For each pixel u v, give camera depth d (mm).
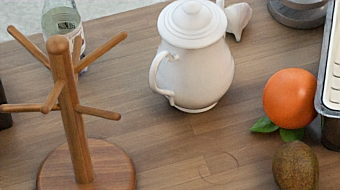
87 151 1269
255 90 1454
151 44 1534
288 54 1504
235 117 1417
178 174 1348
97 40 1546
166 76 1357
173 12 1316
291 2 1505
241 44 1525
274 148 1372
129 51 1525
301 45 1517
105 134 1406
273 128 1390
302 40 1525
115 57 1517
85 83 1480
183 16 1298
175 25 1303
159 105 1441
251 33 1541
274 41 1526
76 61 1208
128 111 1436
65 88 1144
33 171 1363
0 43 1553
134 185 1325
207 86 1350
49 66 1144
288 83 1323
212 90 1358
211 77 1344
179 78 1344
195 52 1306
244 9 1510
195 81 1341
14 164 1374
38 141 1402
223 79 1362
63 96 1157
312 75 1351
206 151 1375
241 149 1374
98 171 1335
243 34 1541
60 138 1404
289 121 1333
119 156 1352
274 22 1557
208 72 1338
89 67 1504
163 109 1435
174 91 1361
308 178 1266
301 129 1393
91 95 1462
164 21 1316
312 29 1542
